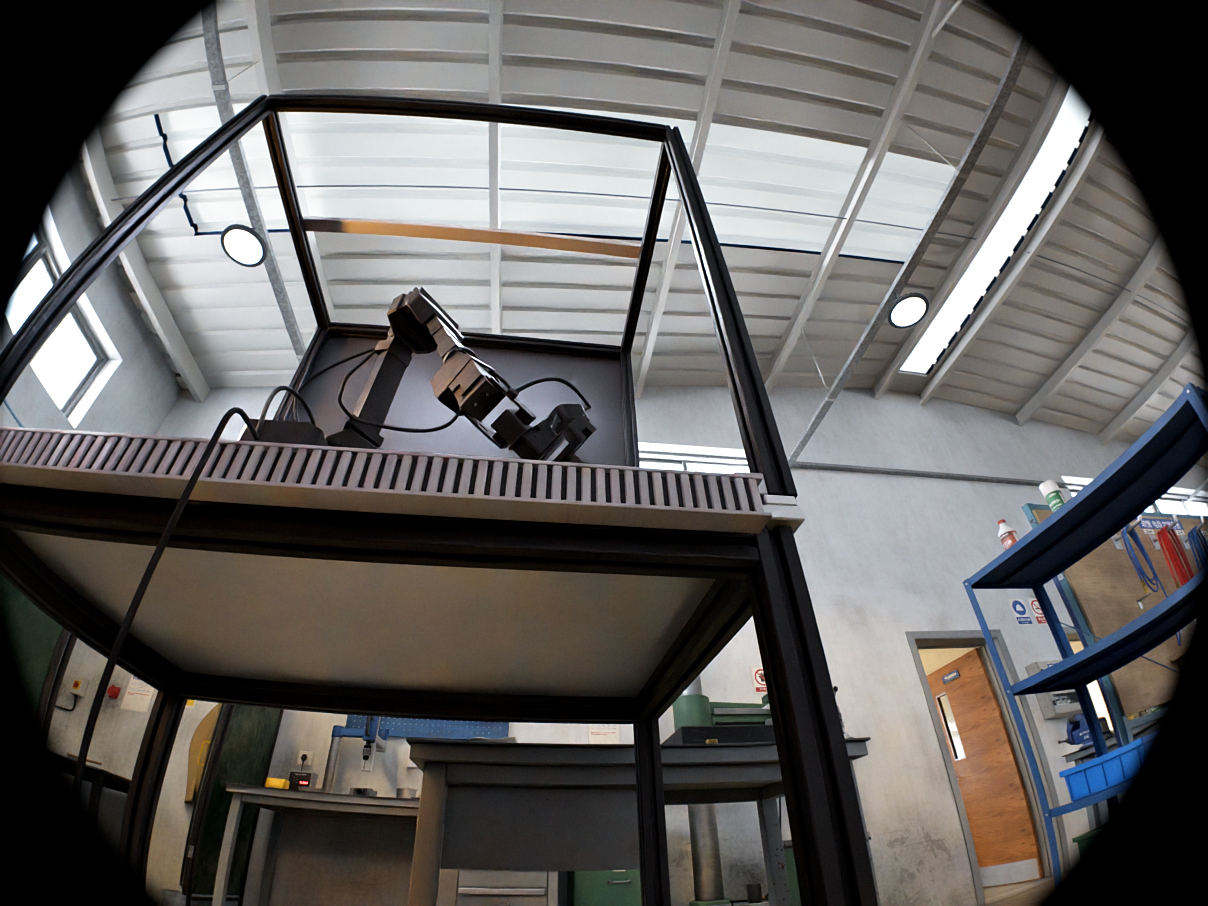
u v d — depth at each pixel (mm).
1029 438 6270
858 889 319
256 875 2807
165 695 838
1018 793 3900
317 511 442
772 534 499
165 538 326
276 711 3310
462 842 1086
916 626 4445
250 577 569
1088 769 1503
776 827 1553
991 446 6056
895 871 3248
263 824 2990
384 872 2950
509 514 441
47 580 558
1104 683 1917
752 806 3446
